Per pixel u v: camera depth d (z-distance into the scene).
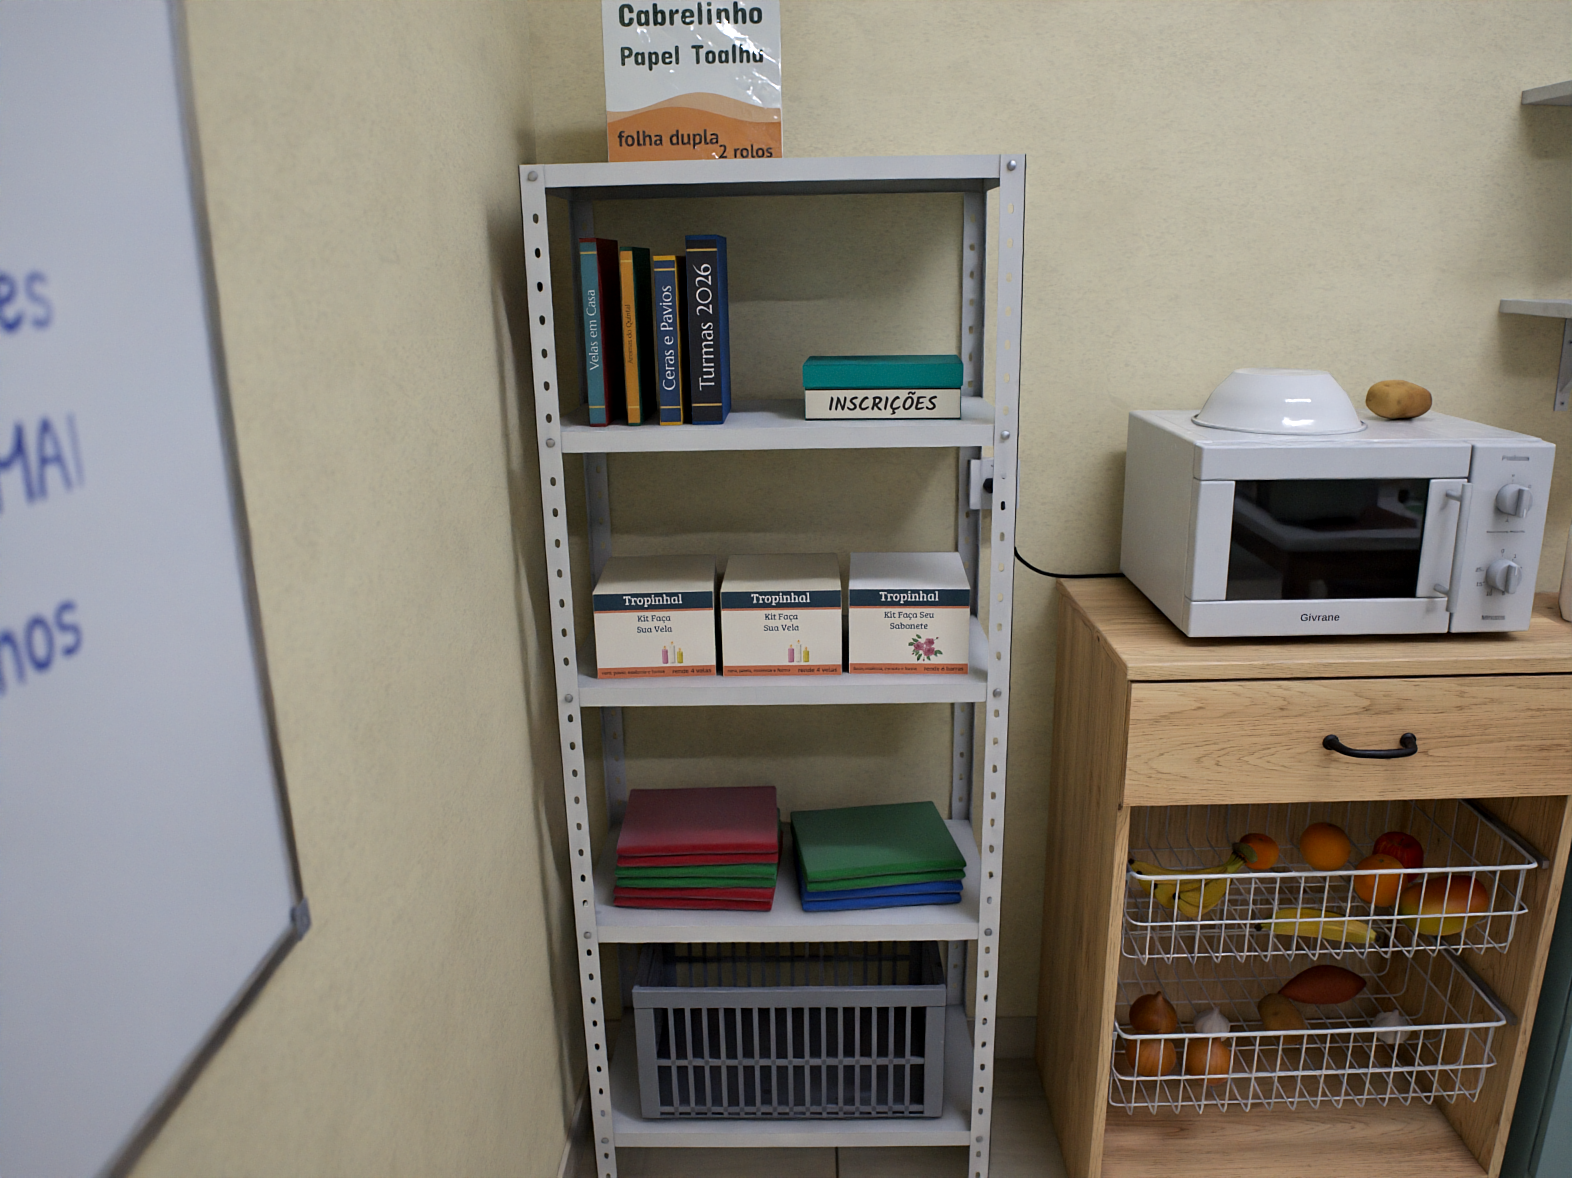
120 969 0.602
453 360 1.267
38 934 0.536
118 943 0.601
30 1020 0.527
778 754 1.912
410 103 1.126
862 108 1.644
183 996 0.664
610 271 1.526
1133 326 1.719
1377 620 1.443
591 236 1.686
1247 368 1.585
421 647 1.151
